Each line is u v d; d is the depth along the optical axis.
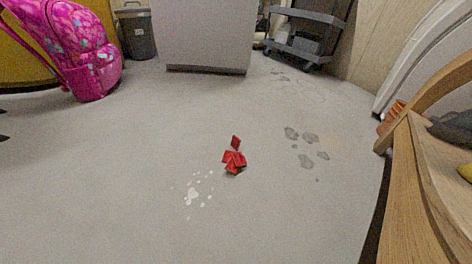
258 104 0.720
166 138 0.480
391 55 0.889
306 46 1.149
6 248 0.202
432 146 0.225
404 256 0.131
